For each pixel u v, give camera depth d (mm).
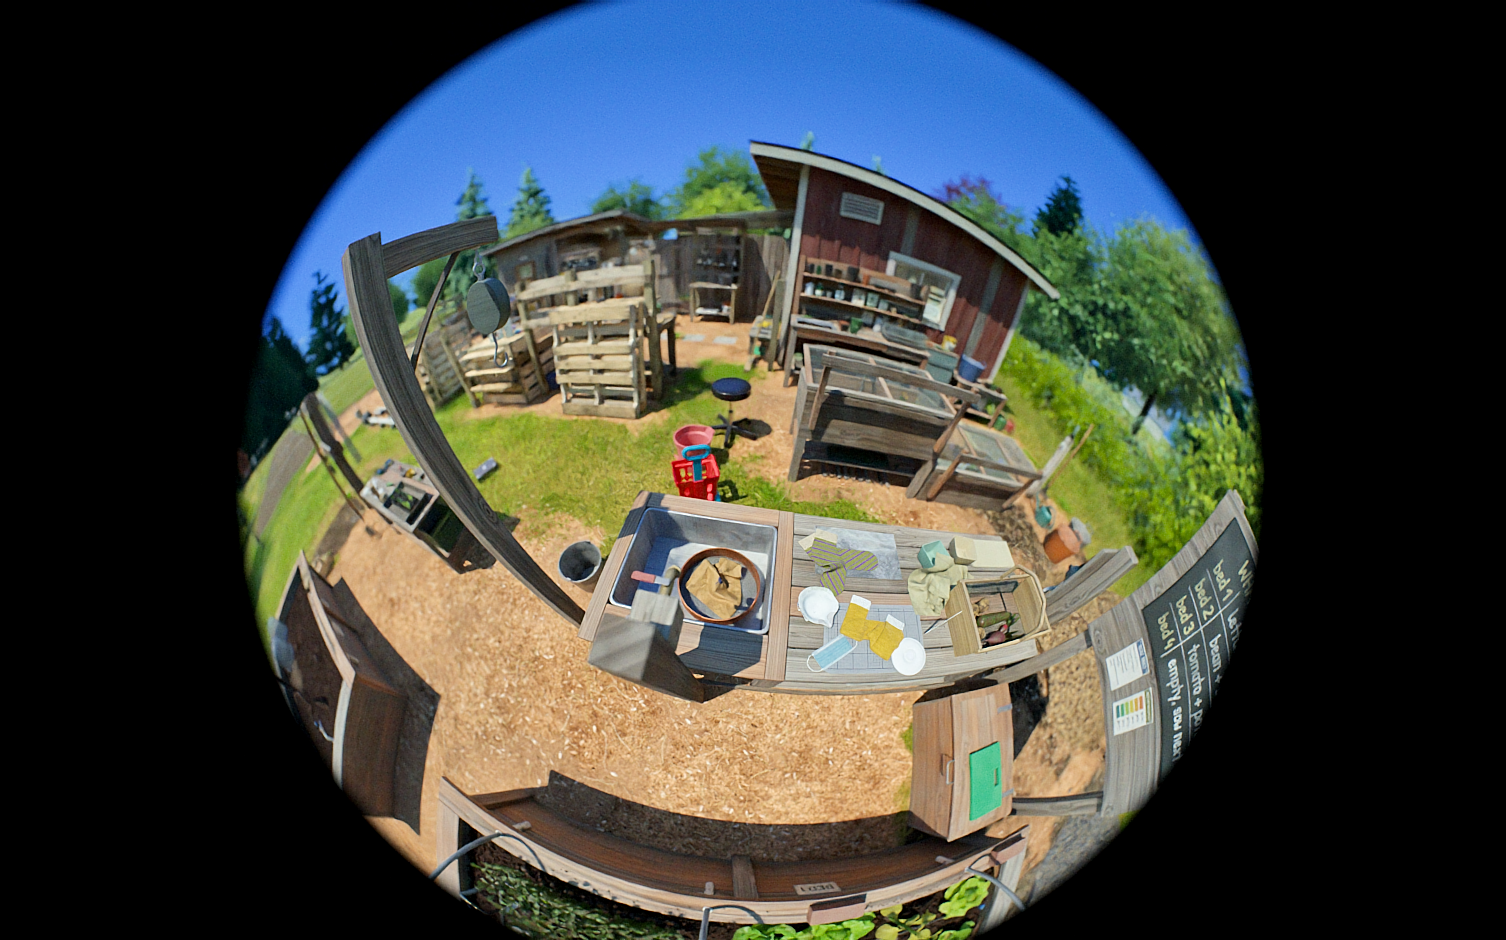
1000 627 778
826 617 831
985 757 659
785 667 747
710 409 3012
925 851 439
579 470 2375
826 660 749
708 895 262
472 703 909
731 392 2411
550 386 3391
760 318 4756
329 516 1200
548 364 3374
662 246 4978
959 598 802
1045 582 1792
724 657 748
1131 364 2978
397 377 305
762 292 5821
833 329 3332
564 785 763
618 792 818
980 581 816
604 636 361
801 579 949
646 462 2501
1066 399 3852
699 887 338
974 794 528
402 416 345
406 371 327
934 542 1007
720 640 784
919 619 842
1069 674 1019
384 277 166
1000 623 805
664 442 2682
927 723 1042
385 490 1184
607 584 868
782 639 799
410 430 376
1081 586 674
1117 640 412
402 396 333
